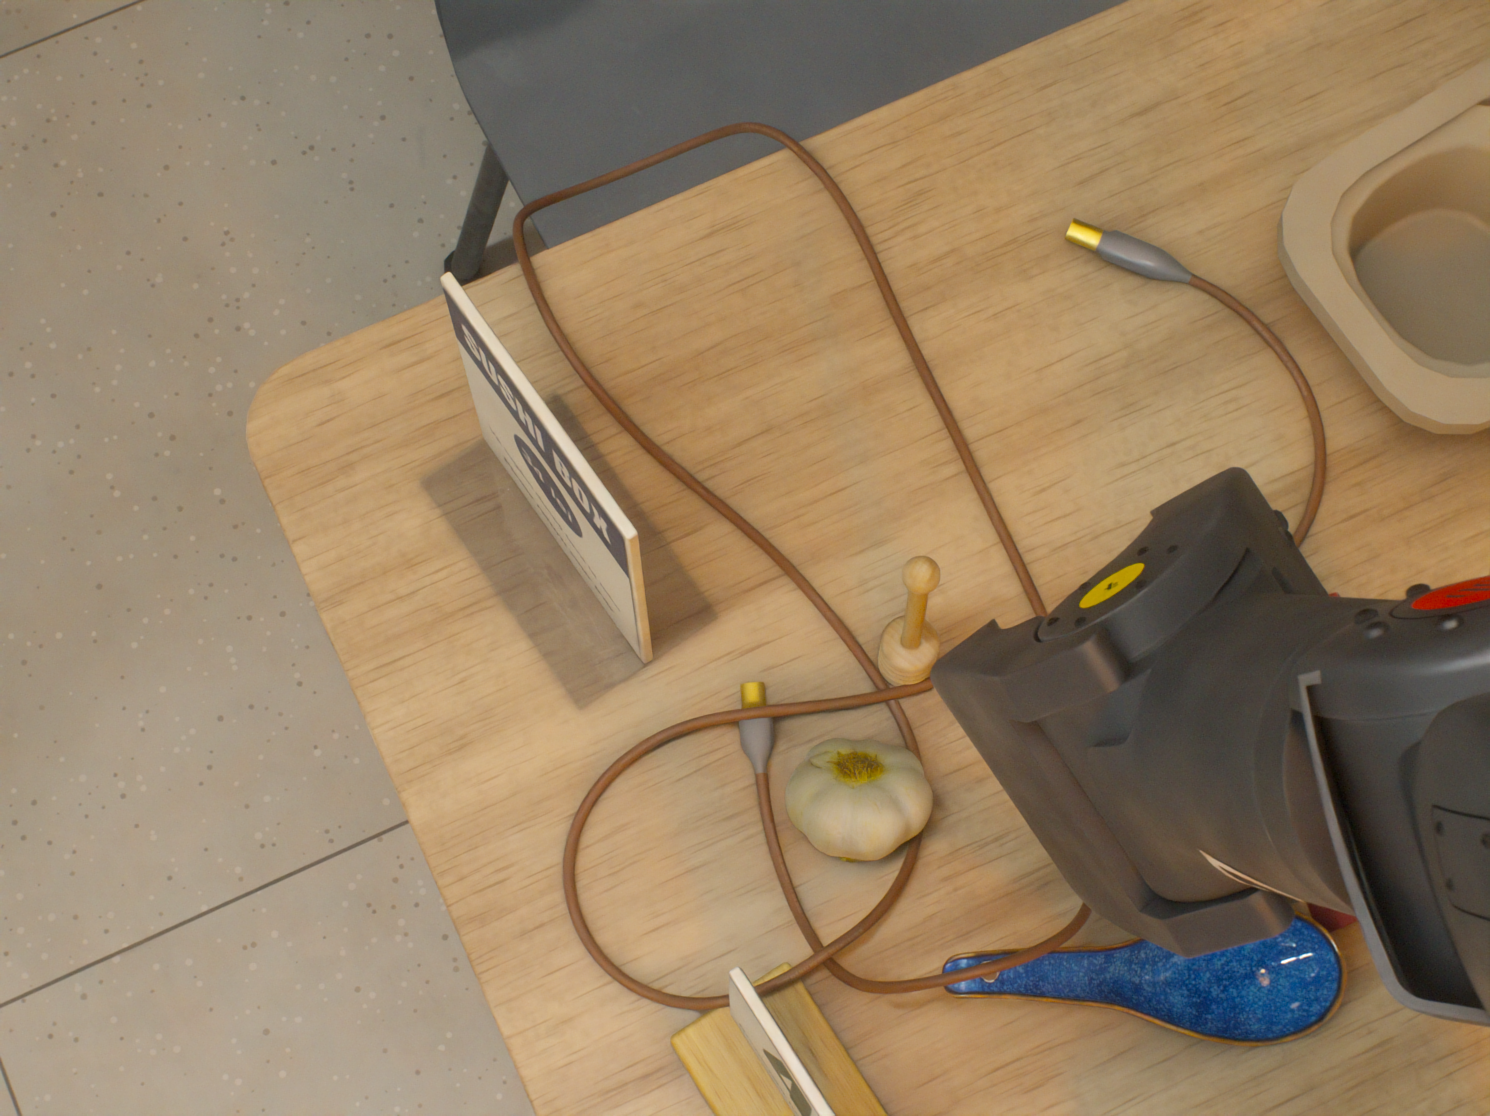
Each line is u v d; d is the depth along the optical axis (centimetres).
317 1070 165.5
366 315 179.8
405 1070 165.4
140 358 179.1
